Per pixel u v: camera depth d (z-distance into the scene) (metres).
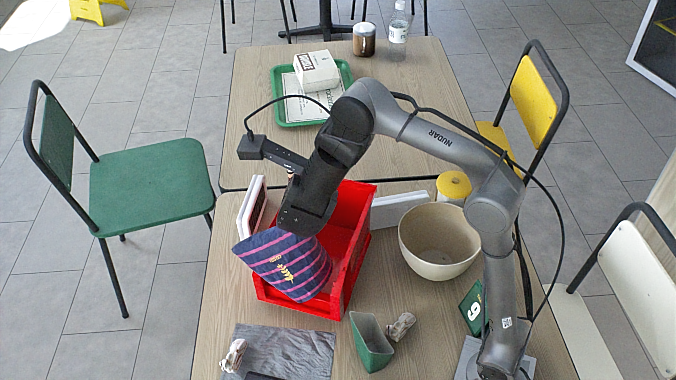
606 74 3.092
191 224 2.329
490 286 0.807
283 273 1.012
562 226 0.802
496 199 0.678
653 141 2.653
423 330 1.094
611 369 1.325
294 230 0.939
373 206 1.234
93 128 2.842
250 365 1.047
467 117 1.605
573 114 2.827
